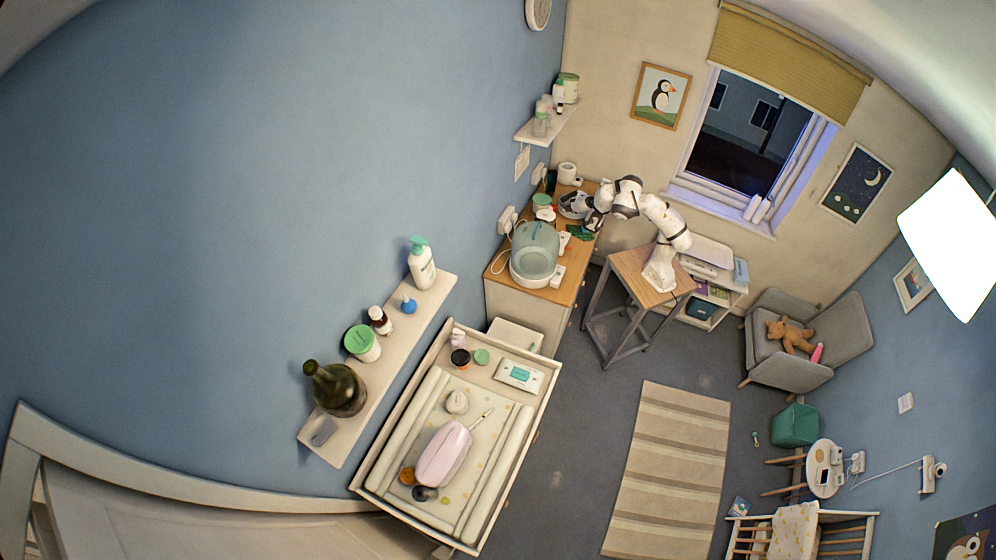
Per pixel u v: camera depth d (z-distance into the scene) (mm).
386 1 468
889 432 907
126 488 192
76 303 145
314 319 653
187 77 220
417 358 1272
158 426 283
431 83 741
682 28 1231
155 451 270
